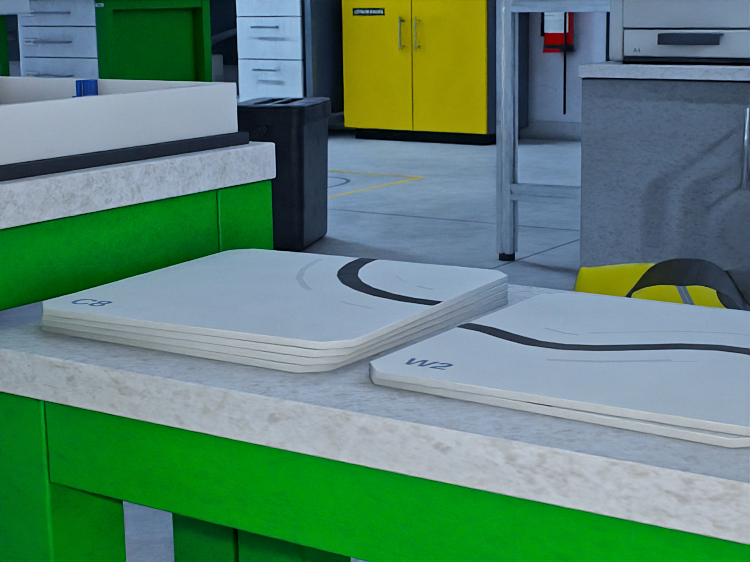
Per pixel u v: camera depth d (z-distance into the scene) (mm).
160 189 1342
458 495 921
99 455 1104
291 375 1044
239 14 7603
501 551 910
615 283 2261
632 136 3206
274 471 1006
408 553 952
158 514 2187
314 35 7402
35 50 6081
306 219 4361
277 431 990
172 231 1370
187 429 1039
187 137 1407
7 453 1162
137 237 1331
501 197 4133
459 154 6846
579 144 7192
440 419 932
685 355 1034
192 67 6365
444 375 992
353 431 952
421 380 988
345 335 1060
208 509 1049
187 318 1124
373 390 1002
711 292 2179
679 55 3146
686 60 3151
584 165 3285
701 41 3085
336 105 7724
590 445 874
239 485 1027
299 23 7394
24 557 1173
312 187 4407
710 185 3123
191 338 1101
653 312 1171
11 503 1170
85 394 1092
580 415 922
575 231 4646
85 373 1088
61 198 1240
